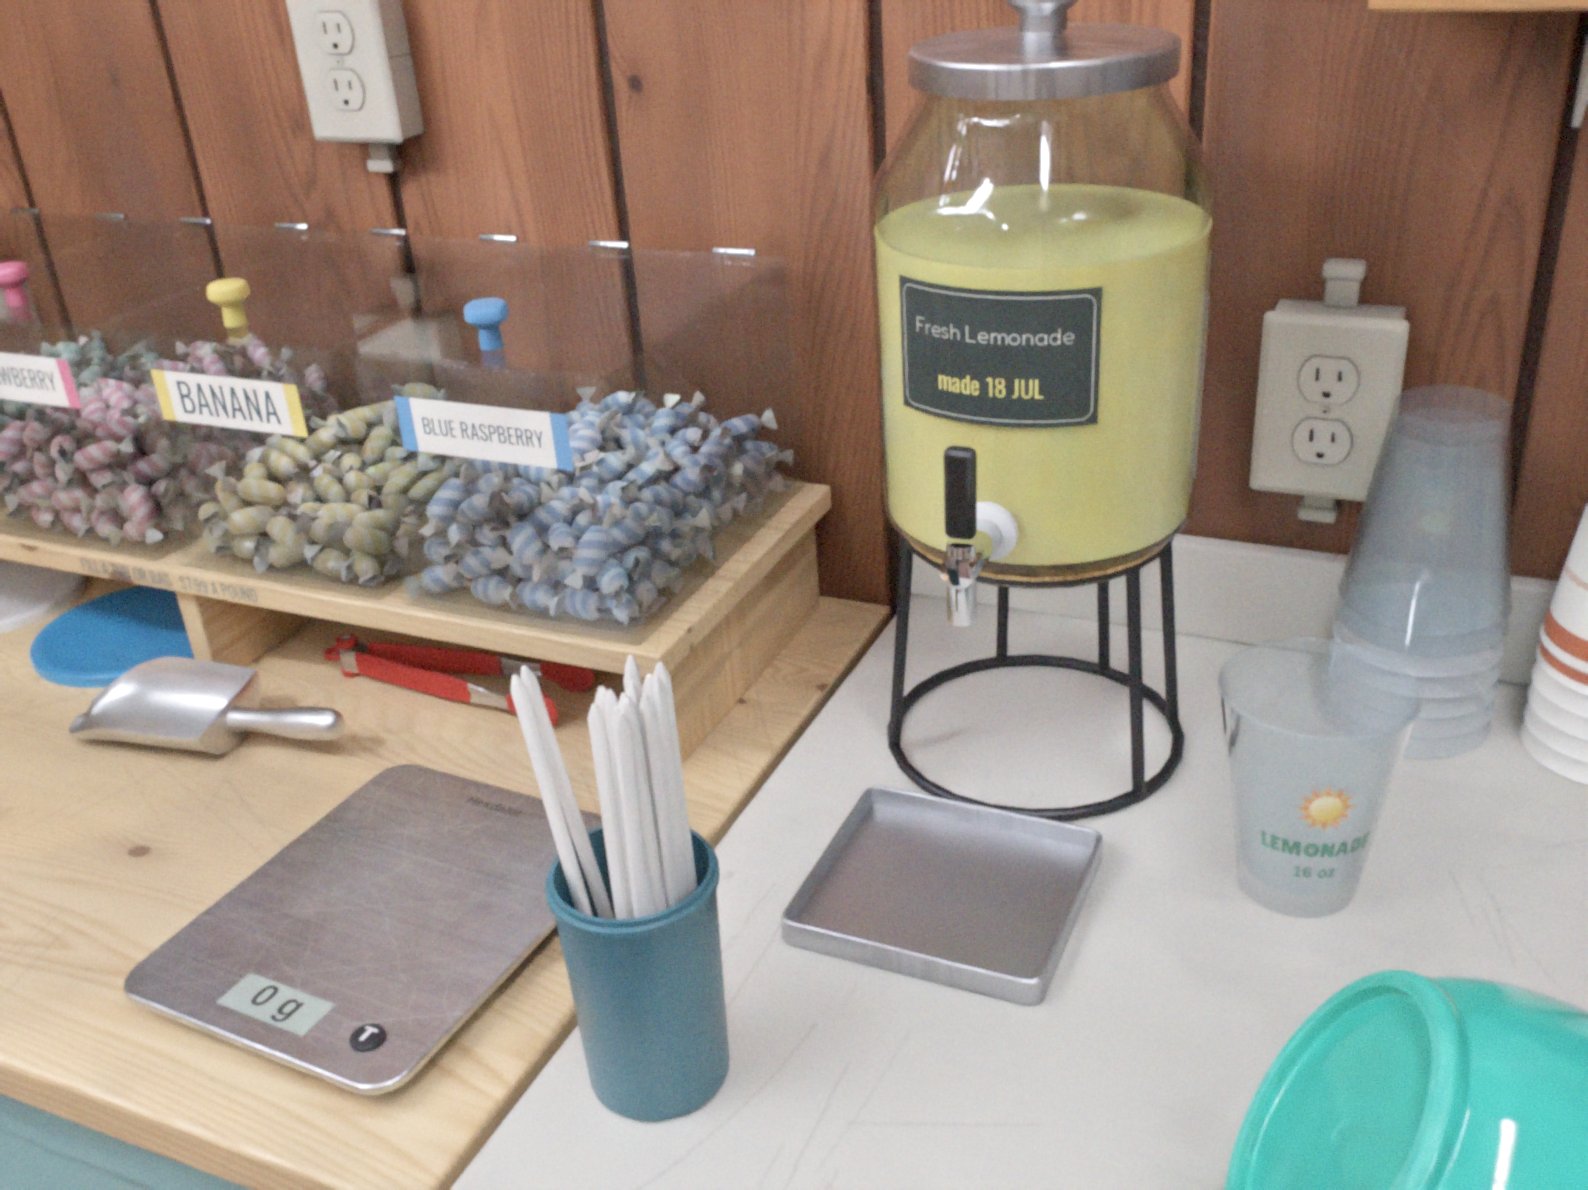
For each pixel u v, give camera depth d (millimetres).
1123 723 941
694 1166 654
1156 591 1026
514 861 858
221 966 794
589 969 637
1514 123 827
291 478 1067
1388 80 843
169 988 781
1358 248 890
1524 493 914
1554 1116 468
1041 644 1035
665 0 998
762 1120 675
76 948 842
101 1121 750
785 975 758
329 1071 721
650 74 1027
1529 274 858
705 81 1013
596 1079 679
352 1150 700
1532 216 844
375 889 843
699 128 1030
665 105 1033
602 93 1052
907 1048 708
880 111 979
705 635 945
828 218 1021
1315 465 921
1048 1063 694
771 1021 729
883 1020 725
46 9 1222
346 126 1106
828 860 822
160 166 1248
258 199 1220
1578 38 802
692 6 992
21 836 942
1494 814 837
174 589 1051
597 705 591
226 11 1149
